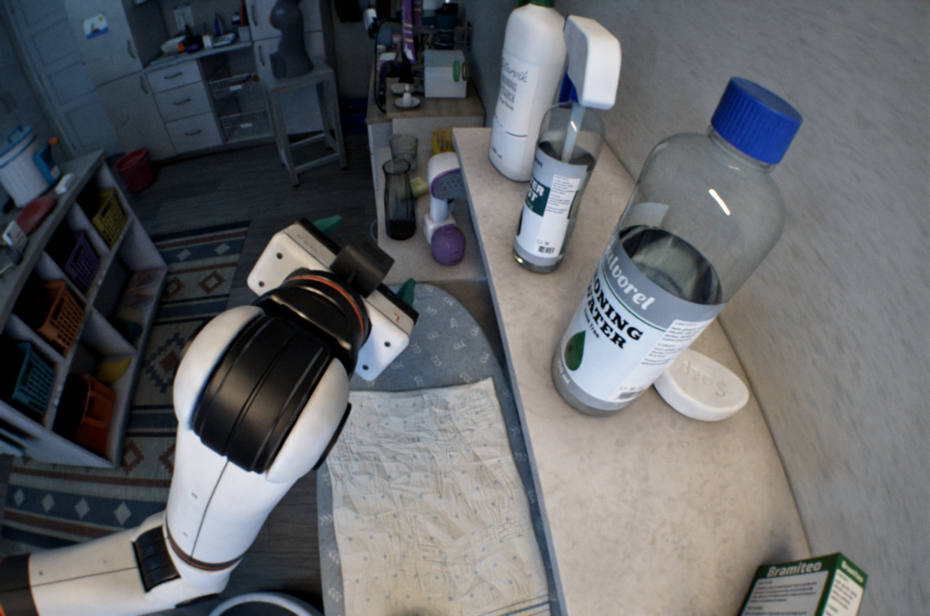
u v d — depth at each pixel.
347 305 0.210
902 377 0.165
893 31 0.117
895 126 0.144
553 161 0.276
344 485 0.609
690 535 0.244
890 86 0.137
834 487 0.217
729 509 0.254
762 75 0.249
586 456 0.278
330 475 0.617
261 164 2.610
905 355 0.163
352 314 0.211
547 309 0.353
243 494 0.169
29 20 1.361
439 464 0.647
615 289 0.200
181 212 2.281
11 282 0.774
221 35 2.149
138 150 2.351
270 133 2.700
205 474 0.163
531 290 0.365
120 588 0.227
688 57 0.335
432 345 0.782
